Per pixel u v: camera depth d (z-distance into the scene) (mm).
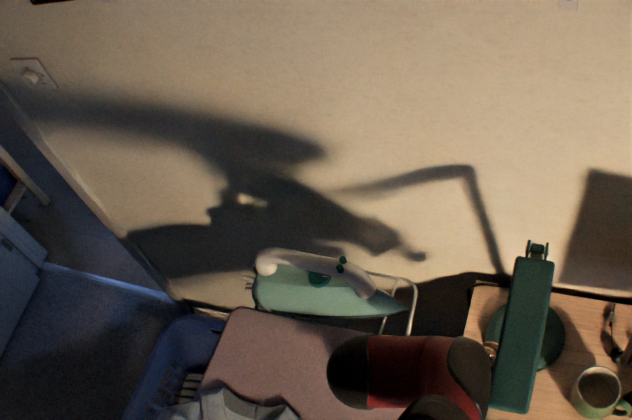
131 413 1758
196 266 1735
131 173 1375
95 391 2127
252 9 827
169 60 981
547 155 880
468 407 569
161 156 1263
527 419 1041
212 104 1050
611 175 865
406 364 650
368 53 830
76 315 2345
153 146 1238
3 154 2454
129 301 2323
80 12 940
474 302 1198
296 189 1201
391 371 660
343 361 695
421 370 635
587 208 950
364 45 820
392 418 967
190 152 1211
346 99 928
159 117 1138
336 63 868
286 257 1044
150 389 1829
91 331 2284
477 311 1186
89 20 951
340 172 1102
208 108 1064
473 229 1116
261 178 1208
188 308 2060
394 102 899
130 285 2364
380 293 1056
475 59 774
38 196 2687
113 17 928
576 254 1070
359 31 801
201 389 1075
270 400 1034
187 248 1643
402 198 1107
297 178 1165
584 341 1095
